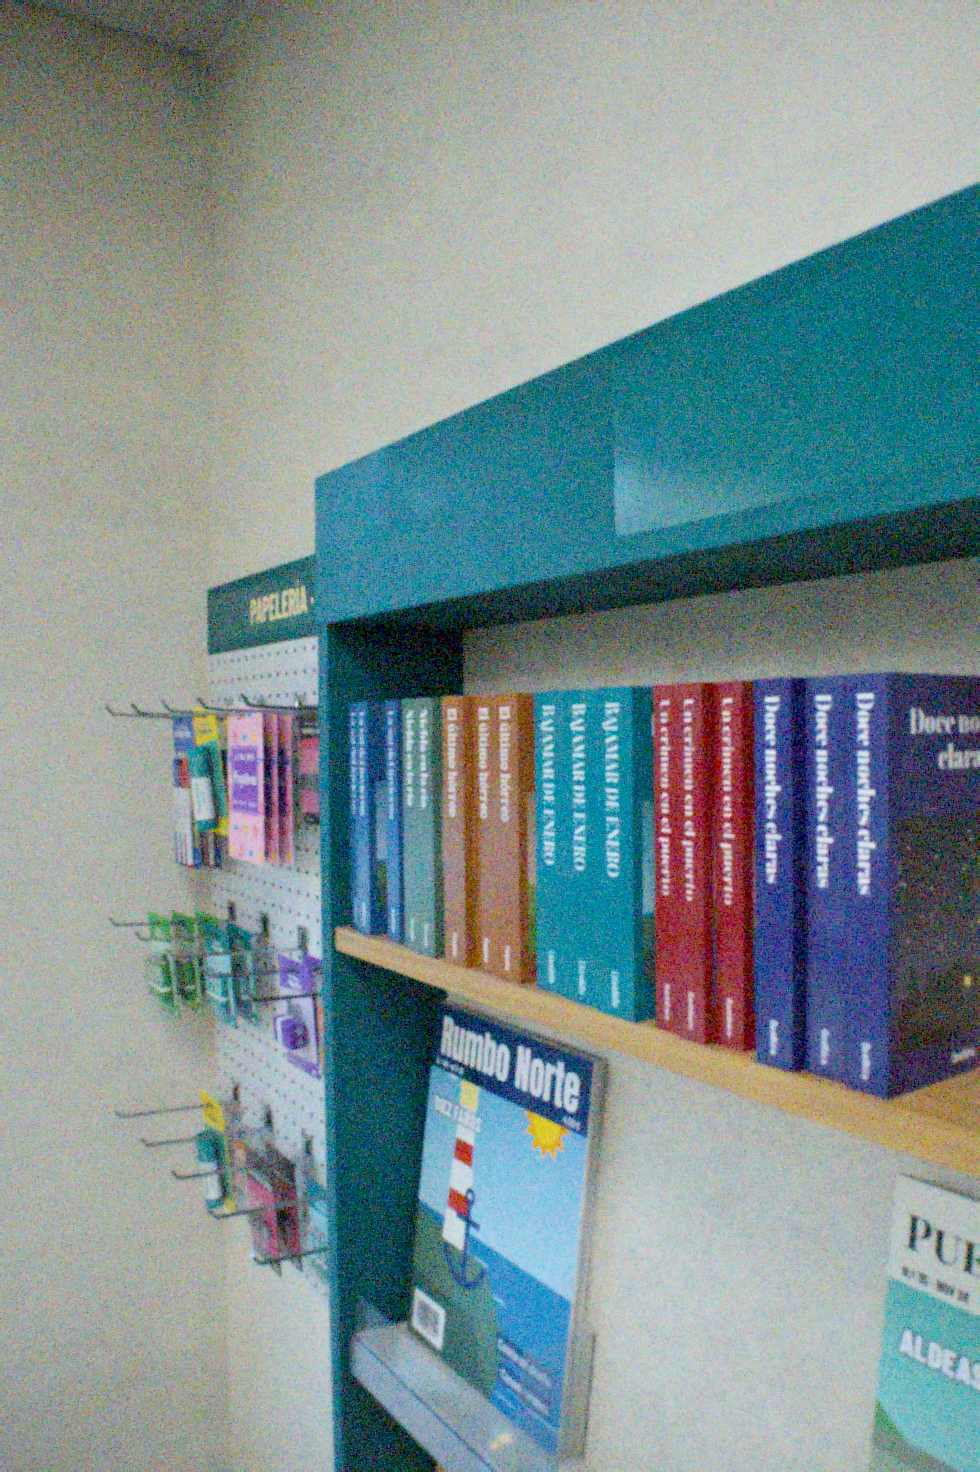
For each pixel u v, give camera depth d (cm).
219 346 147.0
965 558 54.0
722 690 52.4
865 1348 55.3
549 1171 75.6
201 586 149.3
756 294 48.3
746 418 48.9
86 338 140.3
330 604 84.7
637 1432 67.9
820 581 61.6
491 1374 78.2
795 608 63.2
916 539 48.5
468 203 95.1
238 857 120.2
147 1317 144.2
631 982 57.2
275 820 115.4
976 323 39.4
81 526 140.2
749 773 51.6
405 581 74.9
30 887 136.5
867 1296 55.6
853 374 44.0
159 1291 145.2
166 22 140.1
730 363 49.6
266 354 133.3
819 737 47.6
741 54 68.2
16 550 135.6
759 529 48.5
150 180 144.9
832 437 45.0
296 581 122.0
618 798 57.9
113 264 142.2
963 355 39.8
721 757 52.5
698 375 51.4
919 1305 51.8
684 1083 68.3
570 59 82.8
